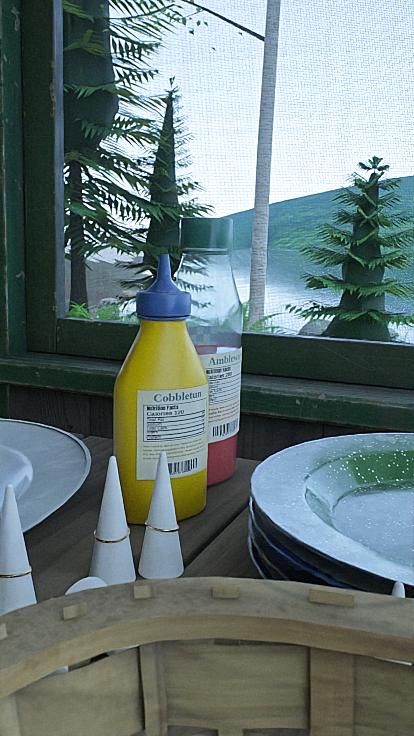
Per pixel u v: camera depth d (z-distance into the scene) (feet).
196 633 0.630
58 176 2.774
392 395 2.272
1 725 0.560
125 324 2.732
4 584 1.068
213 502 1.653
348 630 0.613
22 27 2.702
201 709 0.643
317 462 1.448
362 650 0.612
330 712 0.633
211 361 1.683
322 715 0.634
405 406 2.161
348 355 2.413
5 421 1.966
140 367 1.456
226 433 1.760
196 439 1.519
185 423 1.489
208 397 1.557
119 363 2.717
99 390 2.572
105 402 2.687
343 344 2.414
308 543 1.028
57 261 2.821
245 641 1.078
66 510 1.579
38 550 1.372
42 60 2.691
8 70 2.675
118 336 2.749
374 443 1.587
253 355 2.546
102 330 2.773
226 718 0.640
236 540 1.444
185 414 1.486
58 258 2.826
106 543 1.224
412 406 2.155
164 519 1.259
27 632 0.592
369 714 0.632
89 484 1.750
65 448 1.746
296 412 2.295
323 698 0.636
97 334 2.784
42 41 2.679
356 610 0.643
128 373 1.463
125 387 1.458
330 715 0.633
